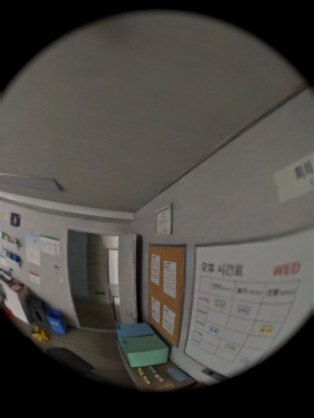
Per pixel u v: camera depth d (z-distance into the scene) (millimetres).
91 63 206
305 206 228
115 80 307
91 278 3170
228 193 585
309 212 208
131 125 536
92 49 146
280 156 330
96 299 3003
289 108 221
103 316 2242
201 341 427
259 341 146
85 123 486
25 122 322
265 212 394
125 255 1698
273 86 197
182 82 325
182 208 934
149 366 425
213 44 139
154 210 1393
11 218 1387
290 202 293
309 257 162
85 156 734
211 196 691
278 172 342
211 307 498
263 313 238
